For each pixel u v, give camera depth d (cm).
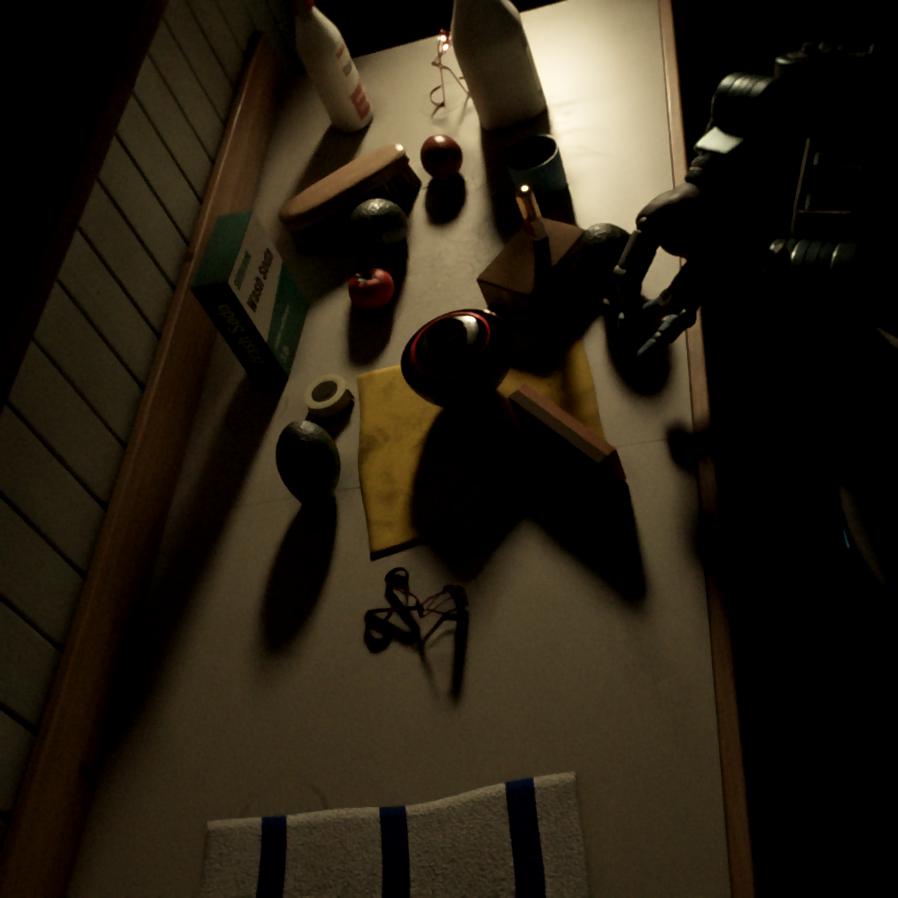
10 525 116.0
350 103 176.4
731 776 99.0
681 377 128.4
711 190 120.5
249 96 182.3
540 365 136.3
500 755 107.1
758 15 321.4
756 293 257.3
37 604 118.1
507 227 154.2
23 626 115.5
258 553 132.4
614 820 99.9
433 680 114.4
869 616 174.4
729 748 100.5
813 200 139.7
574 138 161.6
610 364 133.0
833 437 227.2
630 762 102.7
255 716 118.6
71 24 108.8
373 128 179.5
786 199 272.7
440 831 103.8
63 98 99.7
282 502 136.1
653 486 120.4
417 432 136.0
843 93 123.7
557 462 126.4
